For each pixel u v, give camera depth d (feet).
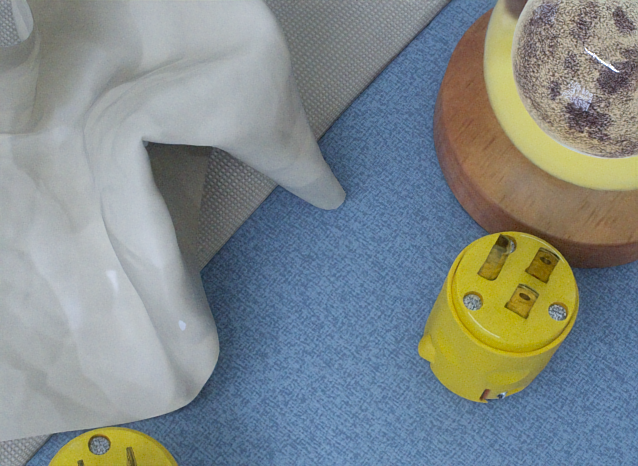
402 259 1.645
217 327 1.595
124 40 1.600
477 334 1.447
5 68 1.458
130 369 1.561
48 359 1.547
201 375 1.483
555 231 1.601
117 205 1.450
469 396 1.566
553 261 1.420
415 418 1.577
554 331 1.444
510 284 1.458
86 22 1.592
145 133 1.414
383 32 1.744
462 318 1.453
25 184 1.604
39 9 1.559
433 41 1.753
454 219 1.669
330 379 1.585
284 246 1.638
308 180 1.565
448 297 1.465
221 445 1.547
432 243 1.655
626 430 1.594
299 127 1.516
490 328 1.439
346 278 1.630
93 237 1.606
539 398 1.598
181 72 1.481
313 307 1.614
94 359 1.556
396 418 1.575
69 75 1.625
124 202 1.444
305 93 1.703
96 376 1.550
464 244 1.658
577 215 1.610
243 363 1.583
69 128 1.644
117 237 1.468
